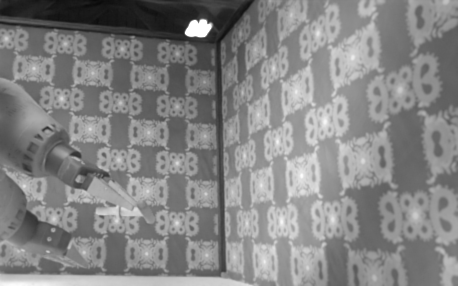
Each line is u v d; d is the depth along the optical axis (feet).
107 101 4.835
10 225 1.883
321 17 3.053
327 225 2.840
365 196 2.495
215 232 4.687
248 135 4.186
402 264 2.193
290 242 3.292
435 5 2.085
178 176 4.765
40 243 2.018
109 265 4.446
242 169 4.282
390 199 2.301
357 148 2.589
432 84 2.075
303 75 3.247
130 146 4.759
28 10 15.366
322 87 2.990
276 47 3.710
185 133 4.888
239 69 4.513
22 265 4.321
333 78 2.869
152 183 4.704
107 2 20.113
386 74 2.385
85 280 3.936
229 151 4.659
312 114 3.094
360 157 2.557
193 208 4.710
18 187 1.978
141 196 4.654
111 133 4.760
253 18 4.231
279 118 3.582
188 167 4.805
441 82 2.025
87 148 4.682
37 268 4.336
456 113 1.936
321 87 3.002
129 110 4.850
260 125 3.934
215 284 3.913
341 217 2.701
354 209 2.583
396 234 2.245
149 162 4.751
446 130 1.983
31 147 2.087
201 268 4.579
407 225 2.176
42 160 2.108
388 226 2.303
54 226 2.064
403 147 2.232
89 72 4.879
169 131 4.865
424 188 2.086
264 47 3.946
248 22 4.349
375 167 2.427
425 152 2.092
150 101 4.911
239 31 4.575
